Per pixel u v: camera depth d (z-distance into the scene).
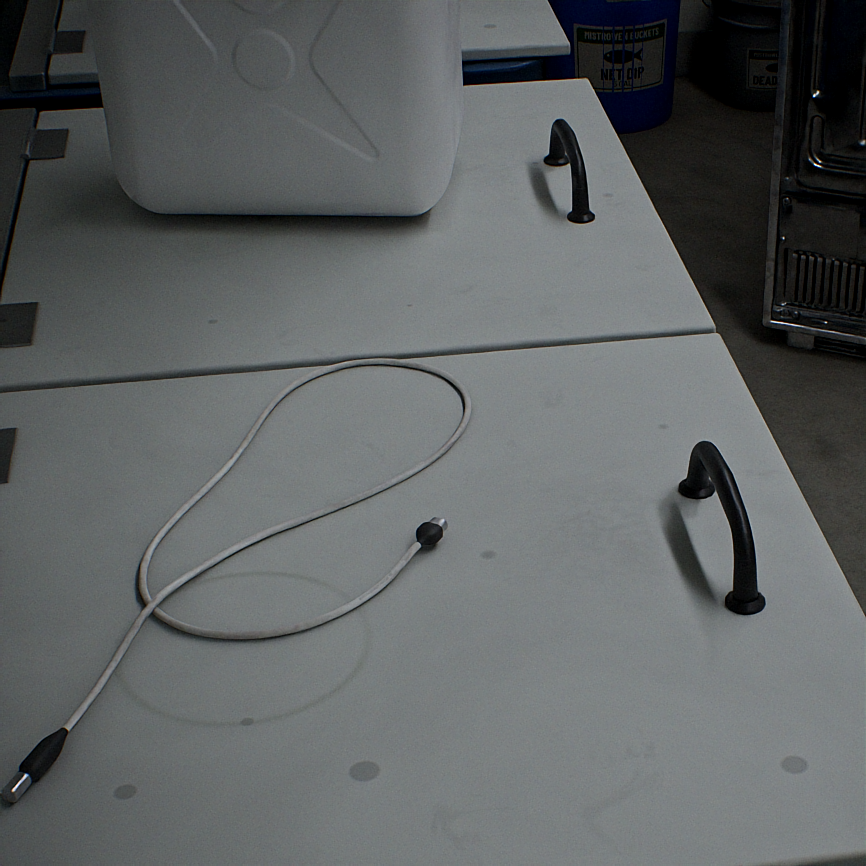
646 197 1.336
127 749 0.813
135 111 1.226
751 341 2.885
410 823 0.773
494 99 1.507
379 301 1.191
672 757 0.809
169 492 0.993
